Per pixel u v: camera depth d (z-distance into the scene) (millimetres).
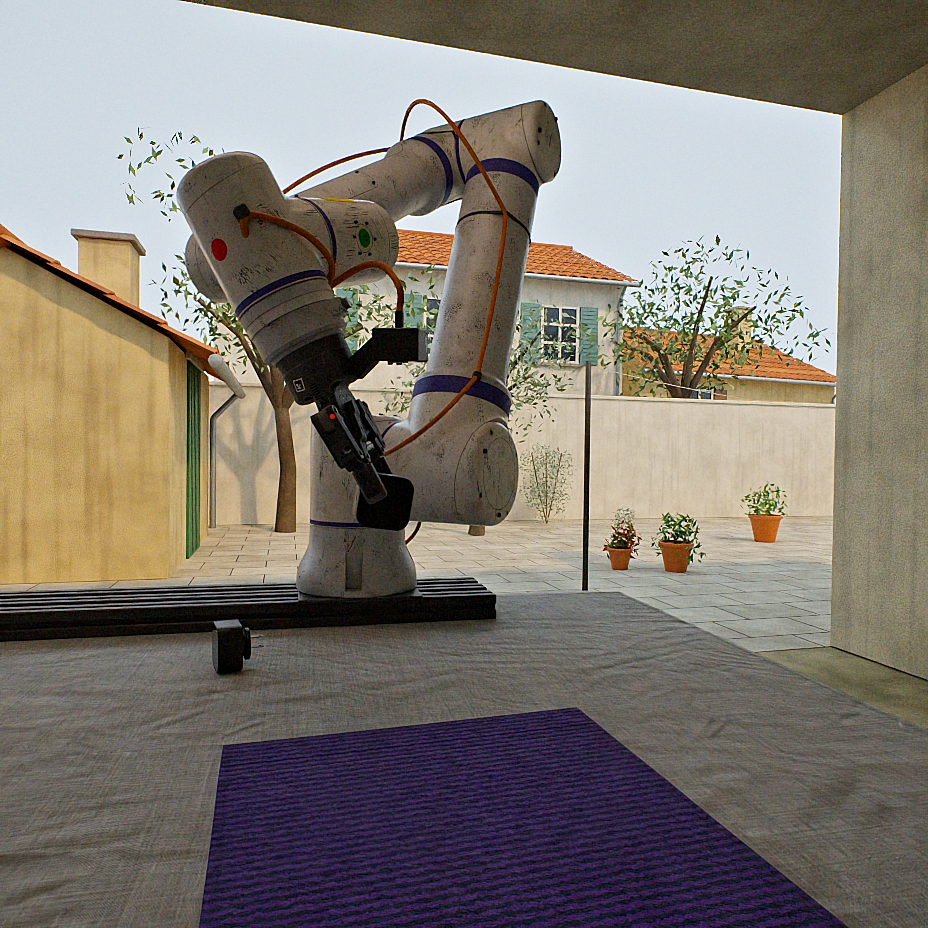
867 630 3753
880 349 3684
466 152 1173
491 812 497
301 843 455
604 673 830
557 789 533
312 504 1079
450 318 1050
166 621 987
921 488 3441
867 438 3762
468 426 971
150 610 976
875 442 3711
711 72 3527
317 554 1057
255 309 647
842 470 3929
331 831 470
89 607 979
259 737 632
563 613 1140
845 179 3923
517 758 586
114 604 993
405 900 398
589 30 3190
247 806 502
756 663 877
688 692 767
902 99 3563
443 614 1075
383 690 761
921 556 3439
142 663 847
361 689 763
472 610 1087
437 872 425
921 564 3438
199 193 635
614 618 1110
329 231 709
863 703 739
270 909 389
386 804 507
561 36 3239
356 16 3109
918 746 630
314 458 1072
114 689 754
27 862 437
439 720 678
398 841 459
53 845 456
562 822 485
